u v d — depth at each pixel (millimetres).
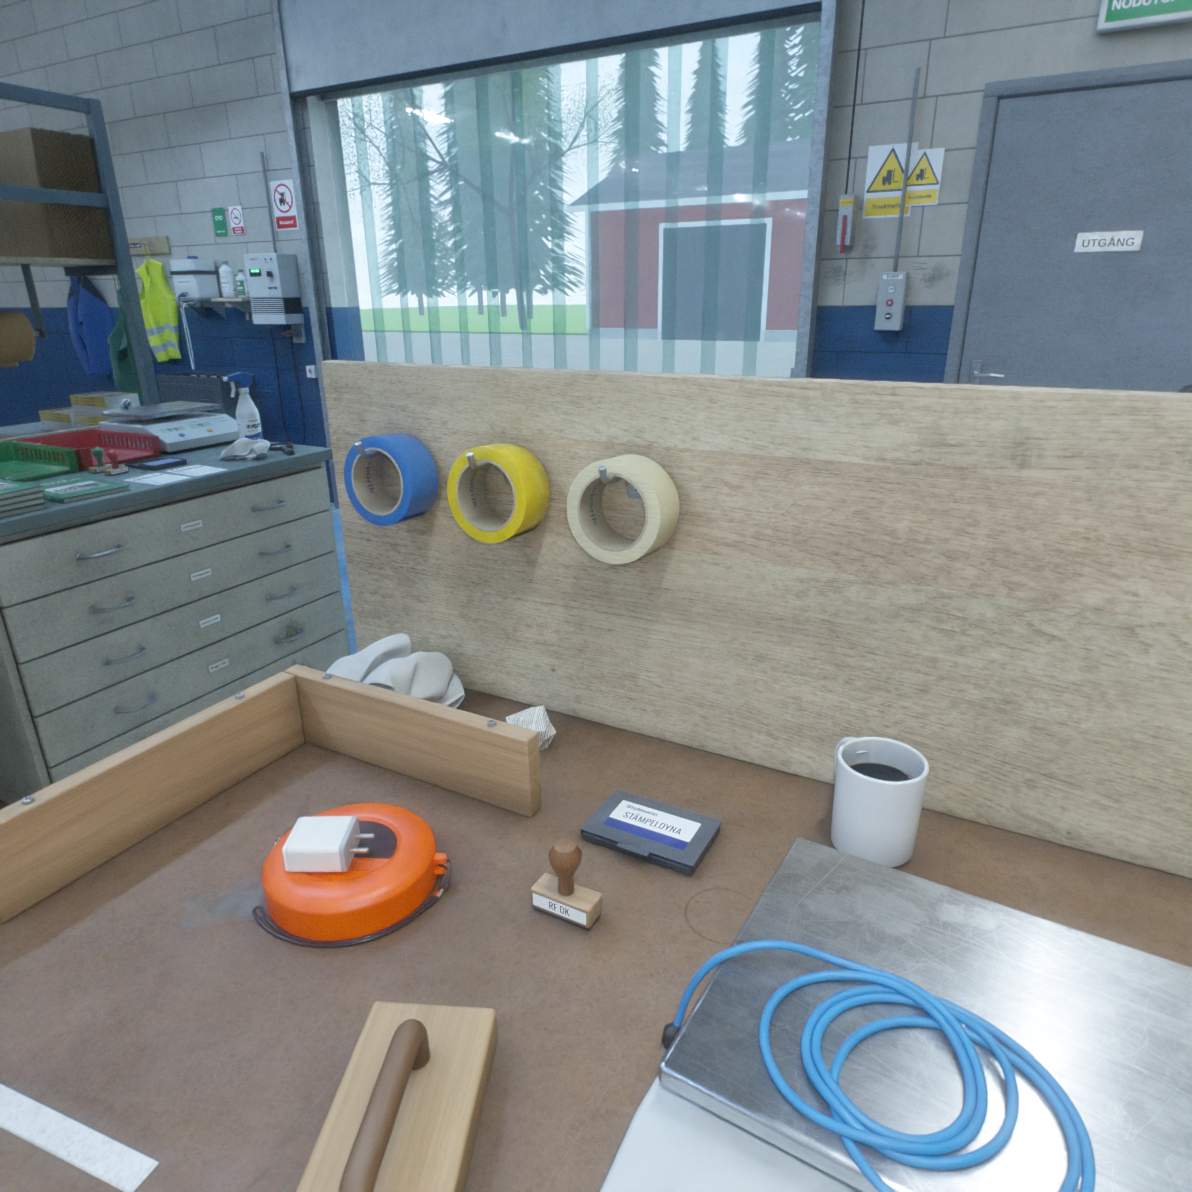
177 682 2344
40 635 1990
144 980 633
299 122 4789
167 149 5405
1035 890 716
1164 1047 431
